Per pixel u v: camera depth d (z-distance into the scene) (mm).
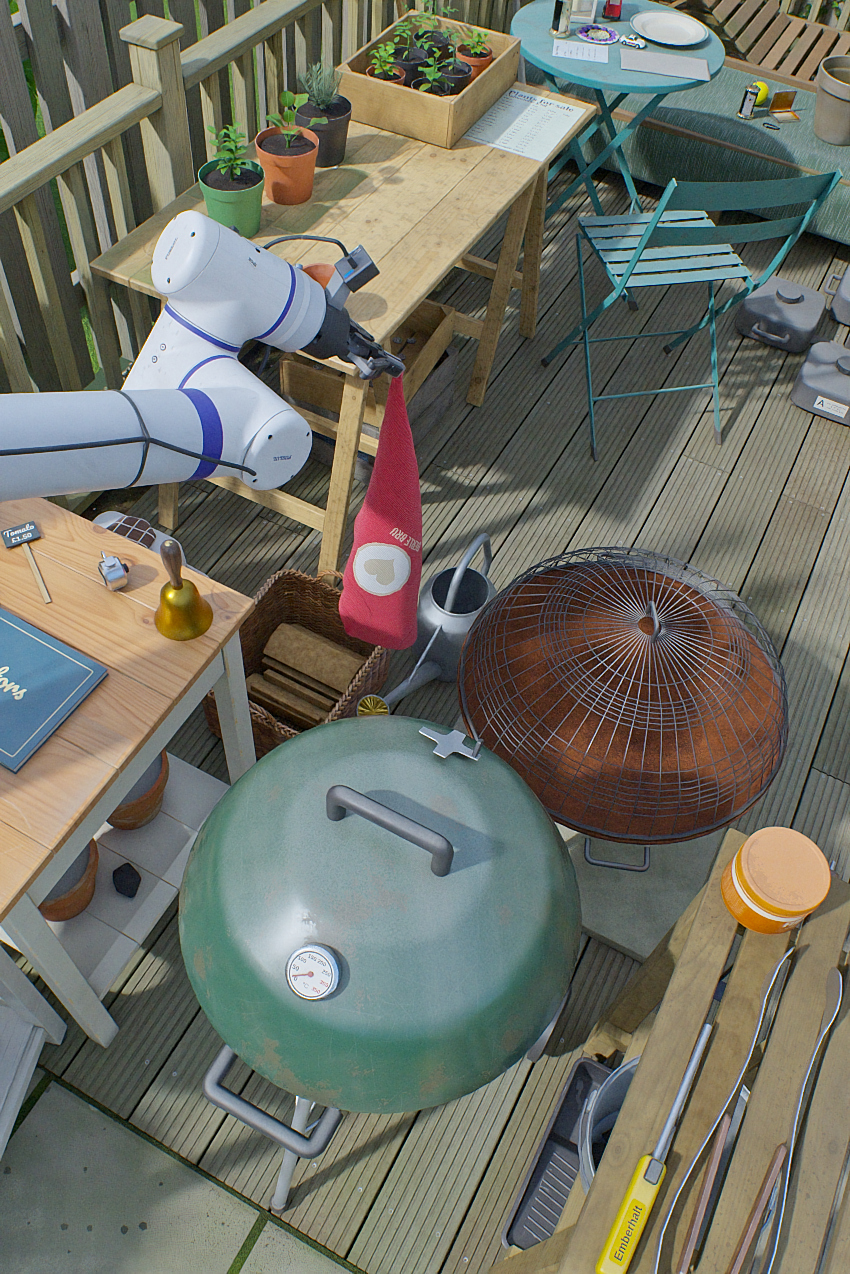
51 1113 1684
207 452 1043
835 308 3134
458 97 2179
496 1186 1662
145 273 1910
